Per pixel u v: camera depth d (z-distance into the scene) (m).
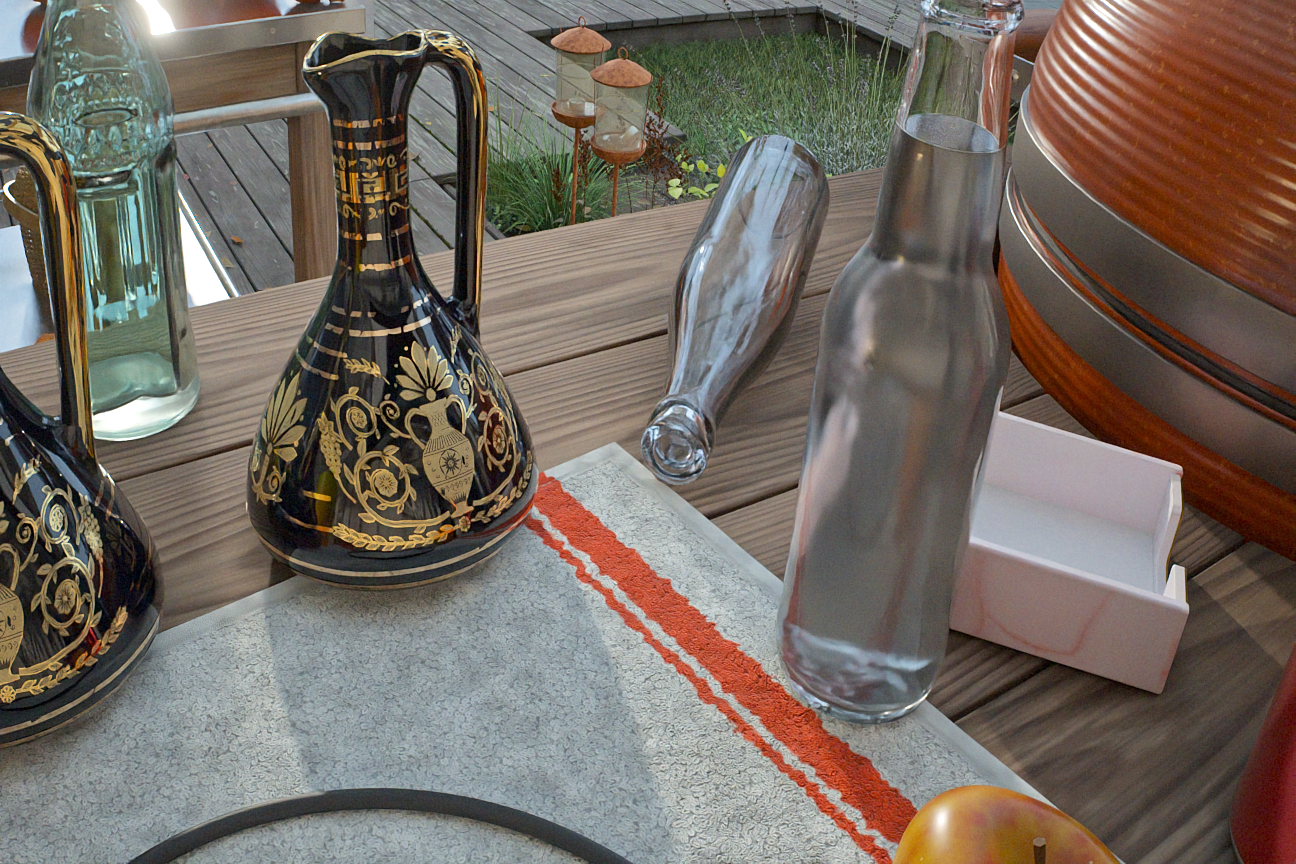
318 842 0.313
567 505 0.445
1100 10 0.539
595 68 2.488
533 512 0.440
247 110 1.208
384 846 0.315
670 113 4.210
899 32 4.908
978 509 0.463
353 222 0.377
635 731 0.358
